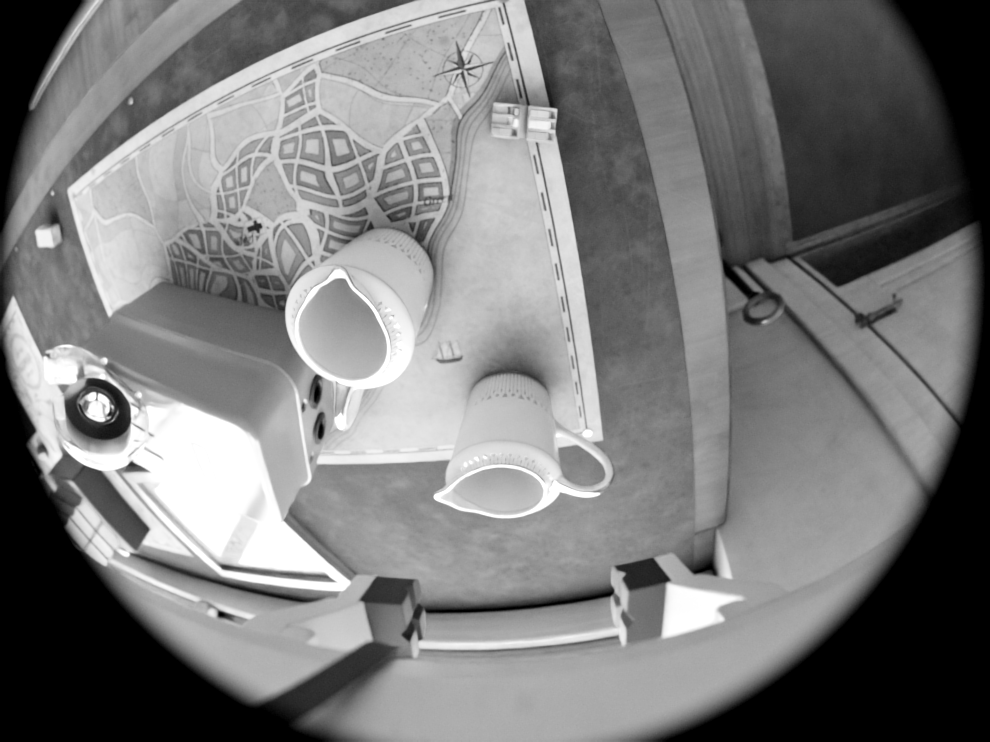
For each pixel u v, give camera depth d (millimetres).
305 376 290
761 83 764
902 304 583
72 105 851
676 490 391
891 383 439
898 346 505
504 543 438
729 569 363
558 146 276
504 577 472
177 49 255
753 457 492
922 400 390
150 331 266
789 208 863
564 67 255
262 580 534
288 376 272
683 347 325
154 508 499
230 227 312
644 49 247
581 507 405
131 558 698
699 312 315
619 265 304
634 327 321
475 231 301
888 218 832
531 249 303
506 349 335
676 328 319
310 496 434
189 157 291
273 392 258
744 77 767
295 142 284
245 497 255
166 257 328
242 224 311
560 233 298
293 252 317
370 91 268
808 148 802
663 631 66
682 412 350
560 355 334
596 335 326
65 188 308
